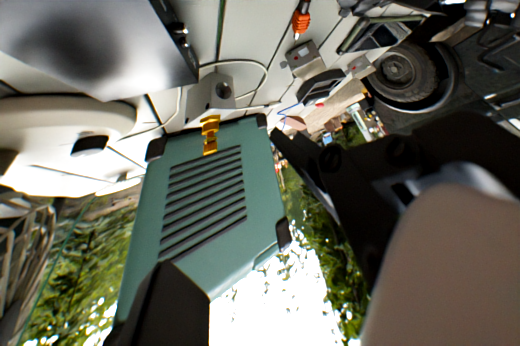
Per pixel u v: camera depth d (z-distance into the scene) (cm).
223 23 13.7
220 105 16.6
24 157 14.1
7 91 11.6
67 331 364.8
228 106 17.4
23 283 10.5
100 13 7.5
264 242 22.6
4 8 6.2
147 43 9.7
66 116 12.7
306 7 14.1
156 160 24.0
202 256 19.7
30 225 10.7
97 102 14.4
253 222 23.5
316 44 22.0
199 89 18.1
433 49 181.1
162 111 21.4
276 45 18.8
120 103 16.1
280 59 21.7
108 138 16.2
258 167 28.4
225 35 14.8
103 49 9.0
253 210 24.4
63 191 31.4
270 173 28.5
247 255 21.2
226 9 12.7
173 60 11.5
